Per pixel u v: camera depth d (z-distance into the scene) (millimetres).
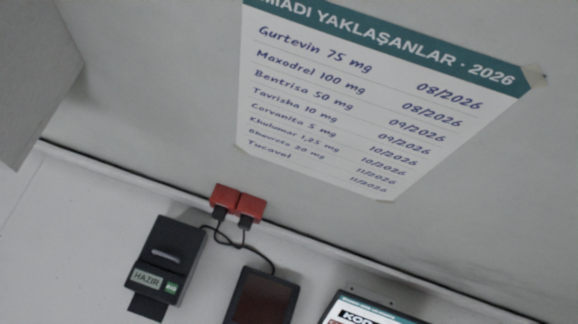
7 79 538
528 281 911
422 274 1129
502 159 550
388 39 430
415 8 388
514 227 709
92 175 1207
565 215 622
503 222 707
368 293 1160
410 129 556
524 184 585
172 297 1006
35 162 1205
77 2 556
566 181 547
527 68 405
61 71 644
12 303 1070
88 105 859
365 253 1136
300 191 891
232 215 1137
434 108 502
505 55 402
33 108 609
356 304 997
